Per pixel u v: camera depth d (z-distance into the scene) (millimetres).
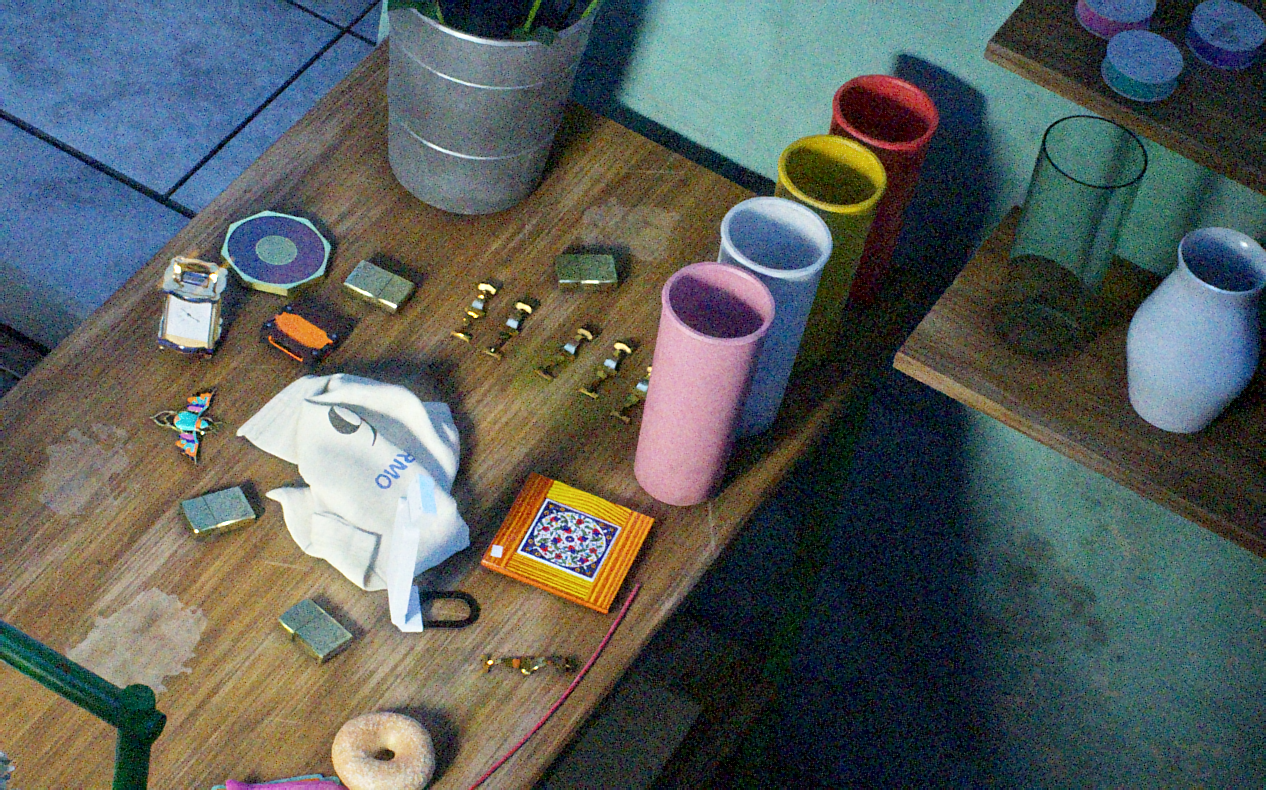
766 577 4023
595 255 3523
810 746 4151
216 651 3142
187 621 3160
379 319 3440
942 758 4050
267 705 3111
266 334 3386
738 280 3242
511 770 3104
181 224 4488
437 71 3412
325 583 3212
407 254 3504
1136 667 3817
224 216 3501
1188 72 3119
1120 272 3490
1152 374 3303
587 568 3256
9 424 3281
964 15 3433
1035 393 3362
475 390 3397
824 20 3522
